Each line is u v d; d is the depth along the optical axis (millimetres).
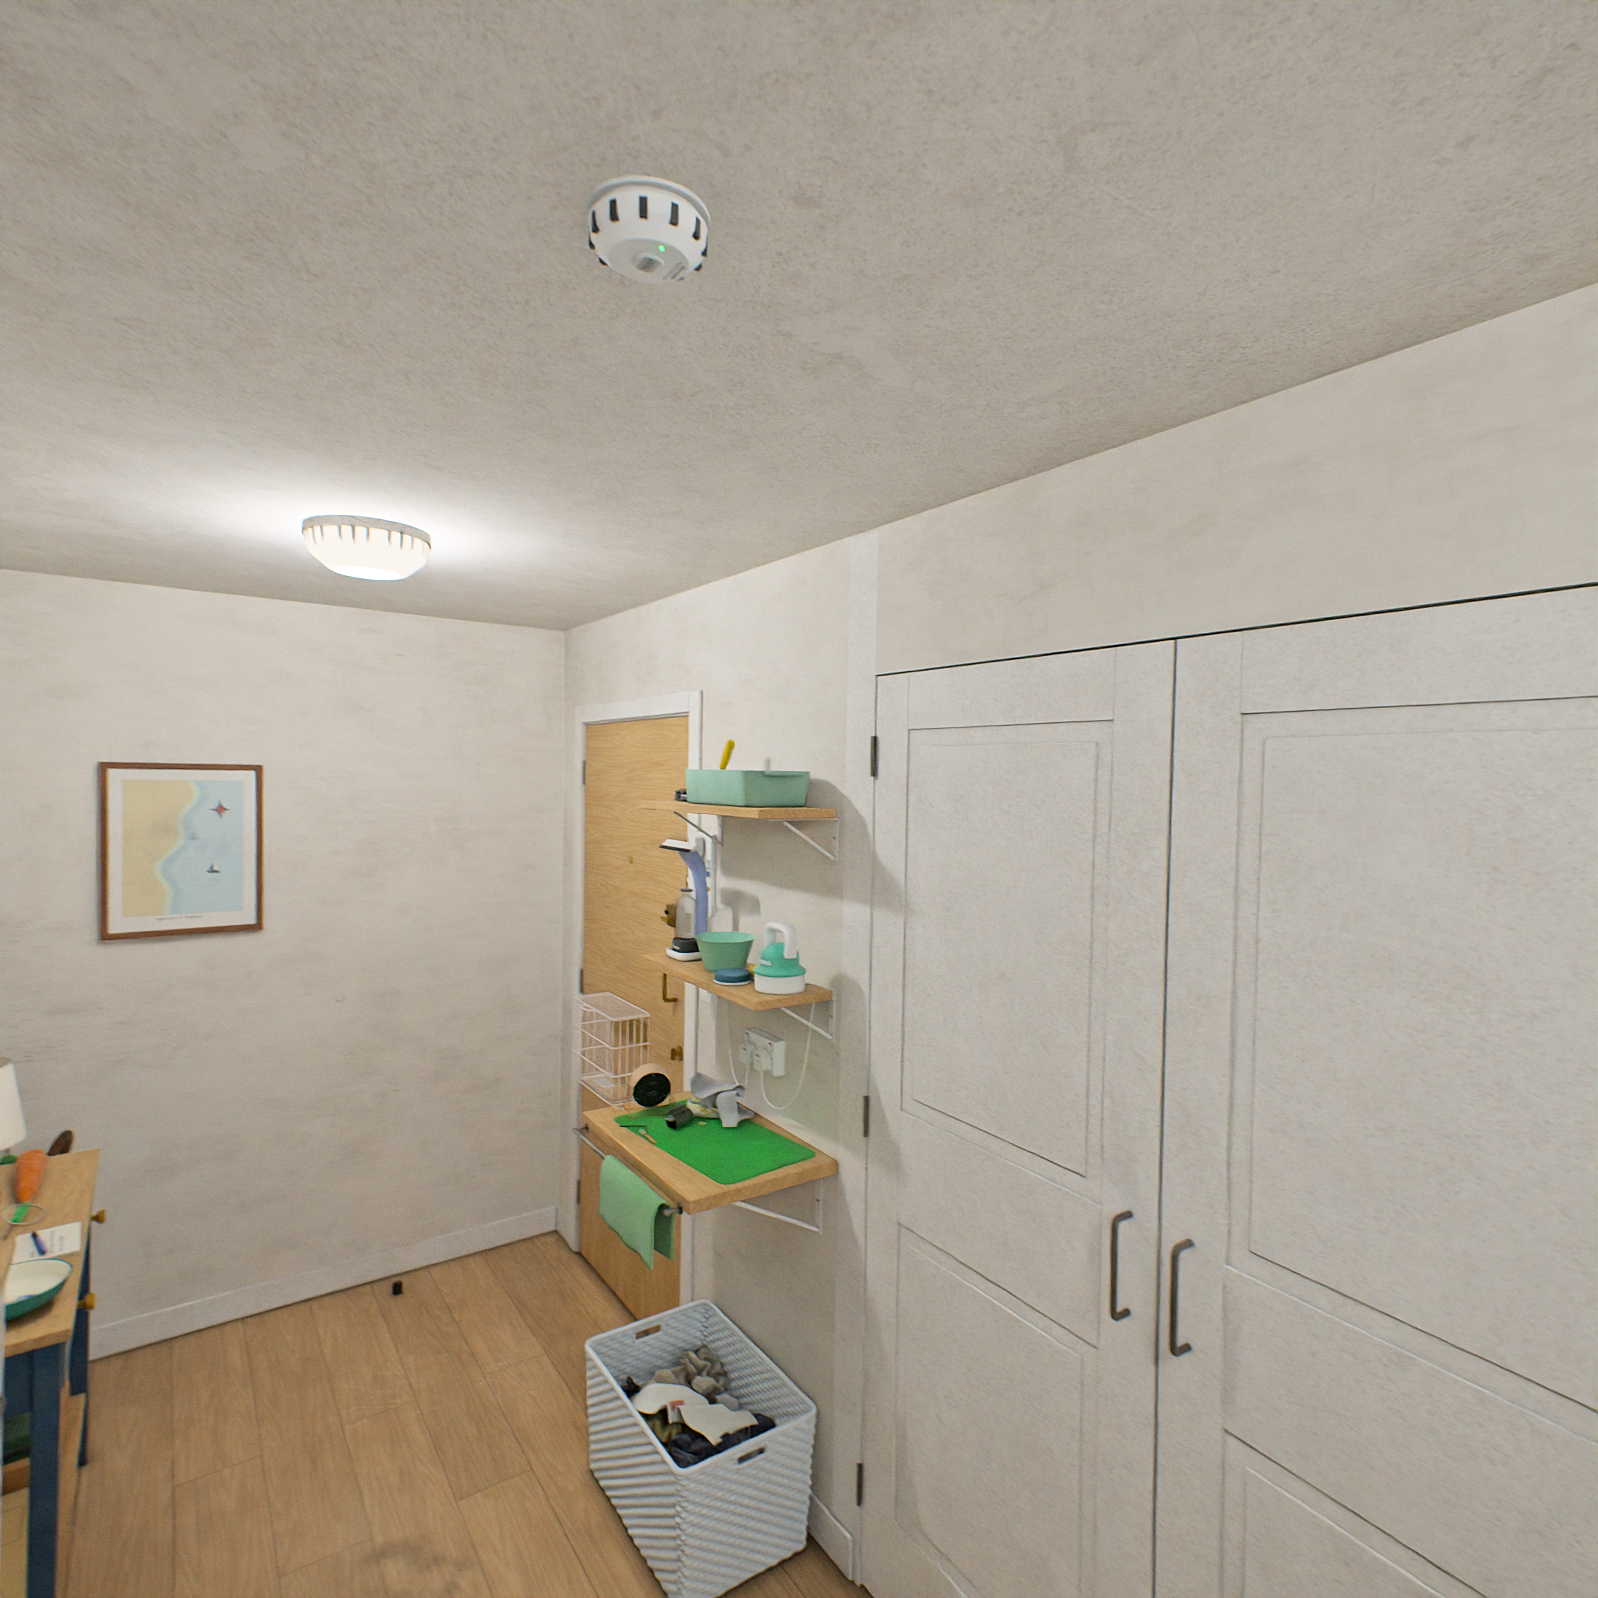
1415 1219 1181
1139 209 901
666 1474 2049
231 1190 3070
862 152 824
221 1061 3039
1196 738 1419
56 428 1555
